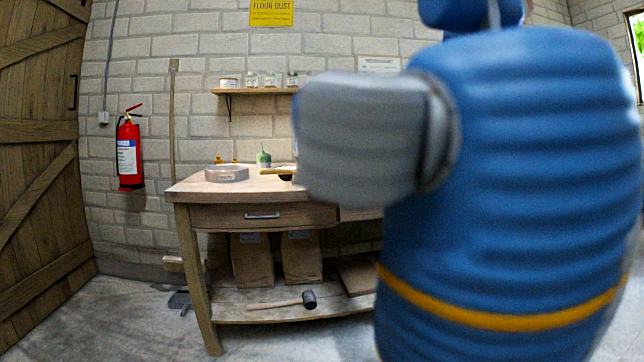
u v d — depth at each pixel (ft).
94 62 4.162
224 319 2.667
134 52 4.419
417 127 0.703
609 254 0.474
